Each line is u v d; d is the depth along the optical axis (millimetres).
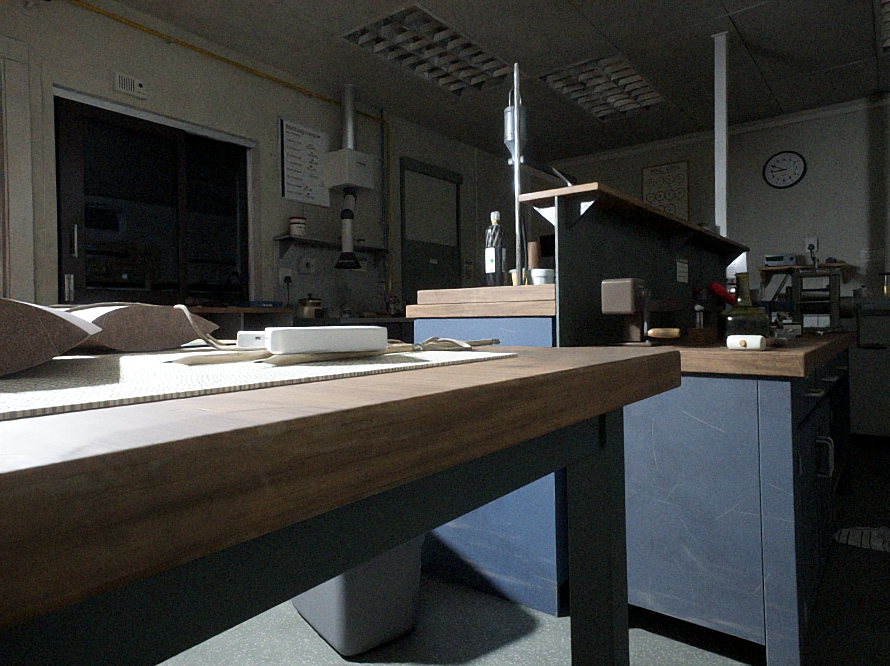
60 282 2817
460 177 5212
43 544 134
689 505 1514
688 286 2802
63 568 137
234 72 3487
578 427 471
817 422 1783
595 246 1930
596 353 501
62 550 137
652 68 3831
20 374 348
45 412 210
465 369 363
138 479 151
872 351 3931
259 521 179
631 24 3254
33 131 2678
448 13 3098
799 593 1389
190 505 161
